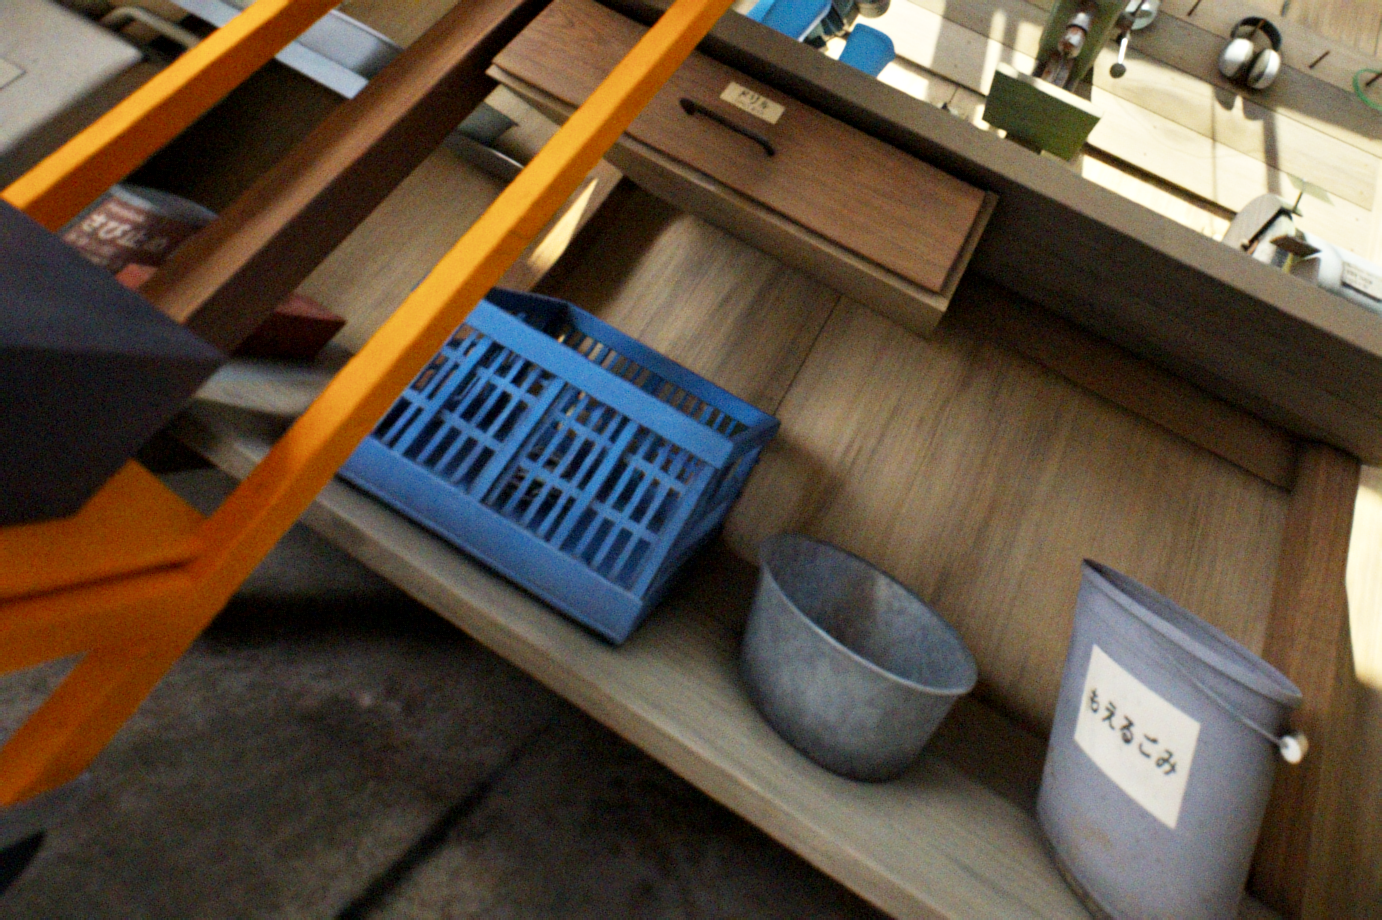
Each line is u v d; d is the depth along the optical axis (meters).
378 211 1.045
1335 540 0.858
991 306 1.025
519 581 0.537
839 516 0.910
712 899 0.547
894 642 0.736
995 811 0.596
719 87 0.645
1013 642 0.862
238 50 0.532
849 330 1.029
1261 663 0.697
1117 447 0.985
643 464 0.594
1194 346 0.795
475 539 0.548
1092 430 0.993
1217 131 1.244
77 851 0.371
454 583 0.509
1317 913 0.767
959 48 1.279
